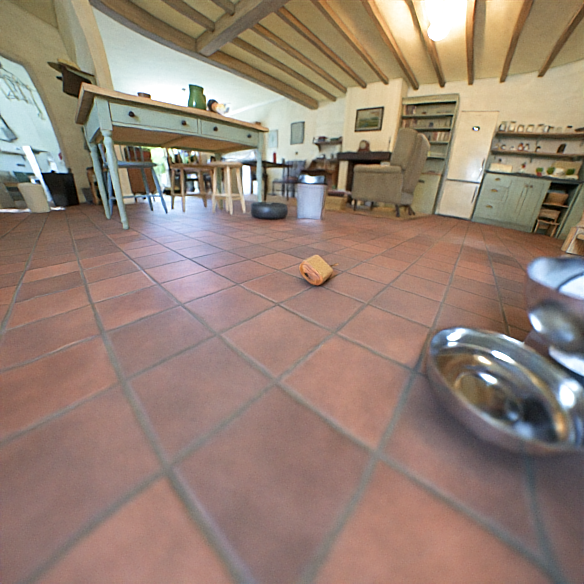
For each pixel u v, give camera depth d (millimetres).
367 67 3453
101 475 170
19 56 2503
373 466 207
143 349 334
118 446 197
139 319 407
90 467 174
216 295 522
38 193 2003
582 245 756
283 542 147
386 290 614
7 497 151
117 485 166
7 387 234
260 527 155
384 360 355
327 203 3128
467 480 191
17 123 4177
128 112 990
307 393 288
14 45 2469
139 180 3052
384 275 726
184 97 5316
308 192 1833
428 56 2890
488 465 203
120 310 430
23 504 148
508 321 492
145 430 218
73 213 1971
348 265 796
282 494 180
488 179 3310
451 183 3635
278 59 3380
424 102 3702
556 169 2777
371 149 4520
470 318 497
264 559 137
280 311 476
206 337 378
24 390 234
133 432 213
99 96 872
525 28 2176
